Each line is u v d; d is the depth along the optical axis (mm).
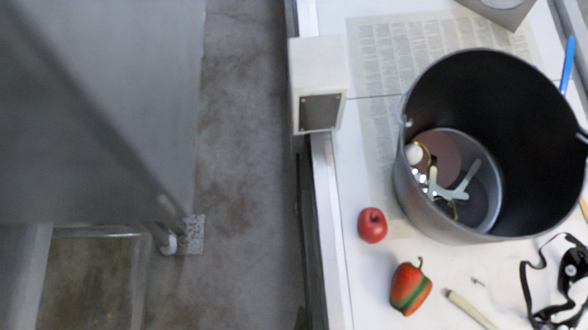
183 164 453
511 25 1061
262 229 1641
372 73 1035
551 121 796
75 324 1525
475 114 924
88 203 419
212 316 1535
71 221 475
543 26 1083
